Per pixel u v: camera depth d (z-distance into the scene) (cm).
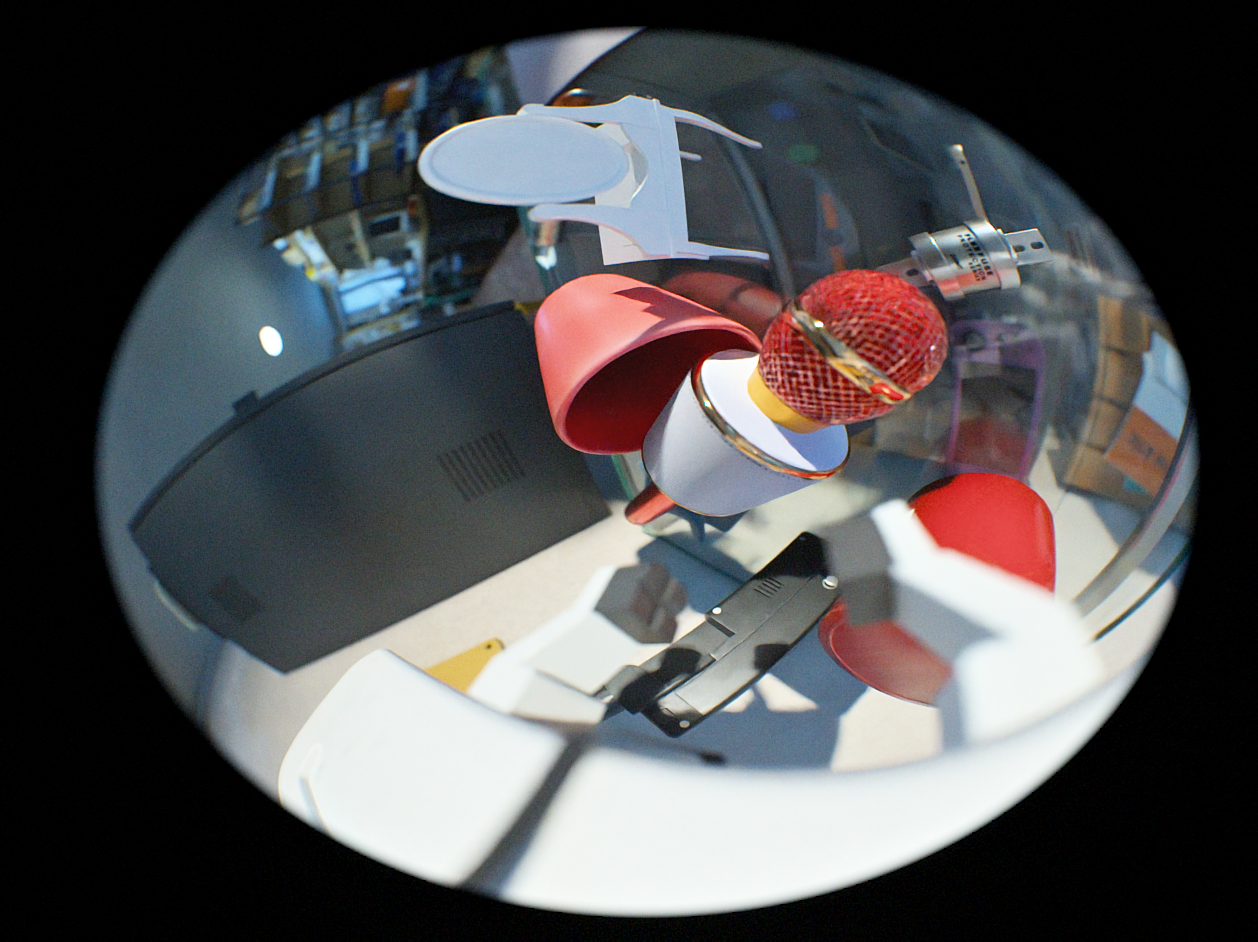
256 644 17.2
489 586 42.4
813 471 10.0
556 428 13.0
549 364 12.5
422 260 157.0
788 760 13.2
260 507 20.1
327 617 27.5
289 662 21.4
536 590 40.2
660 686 11.6
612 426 18.5
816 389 8.0
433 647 31.1
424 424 32.2
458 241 152.4
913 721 12.0
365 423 27.6
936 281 5.1
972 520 7.0
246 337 83.2
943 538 7.2
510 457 40.5
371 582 32.0
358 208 54.8
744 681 11.5
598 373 20.3
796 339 7.5
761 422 10.3
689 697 11.2
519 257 197.9
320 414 23.6
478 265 246.5
